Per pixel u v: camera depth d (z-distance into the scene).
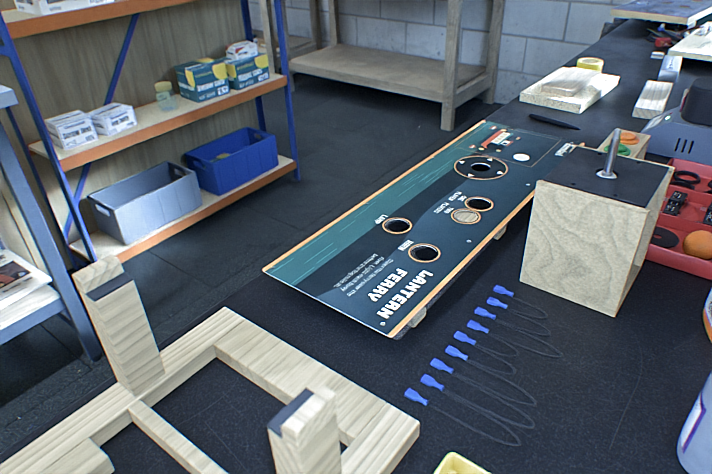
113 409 0.428
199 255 2.209
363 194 2.594
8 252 1.736
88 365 1.715
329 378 0.447
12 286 1.583
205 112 2.134
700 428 0.362
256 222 2.411
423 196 0.692
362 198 2.561
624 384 0.453
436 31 3.620
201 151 2.441
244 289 0.578
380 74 3.457
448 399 0.446
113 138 1.878
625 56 1.261
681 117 0.791
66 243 2.061
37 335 1.840
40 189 1.949
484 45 3.455
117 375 0.439
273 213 2.473
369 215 0.657
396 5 3.717
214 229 2.374
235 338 0.491
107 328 0.395
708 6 1.435
